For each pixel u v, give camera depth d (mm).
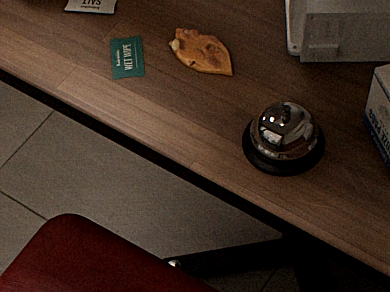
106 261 1187
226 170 899
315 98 932
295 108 875
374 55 940
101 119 956
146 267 1176
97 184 1820
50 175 1848
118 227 1758
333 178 876
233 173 896
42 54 1019
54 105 998
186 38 992
